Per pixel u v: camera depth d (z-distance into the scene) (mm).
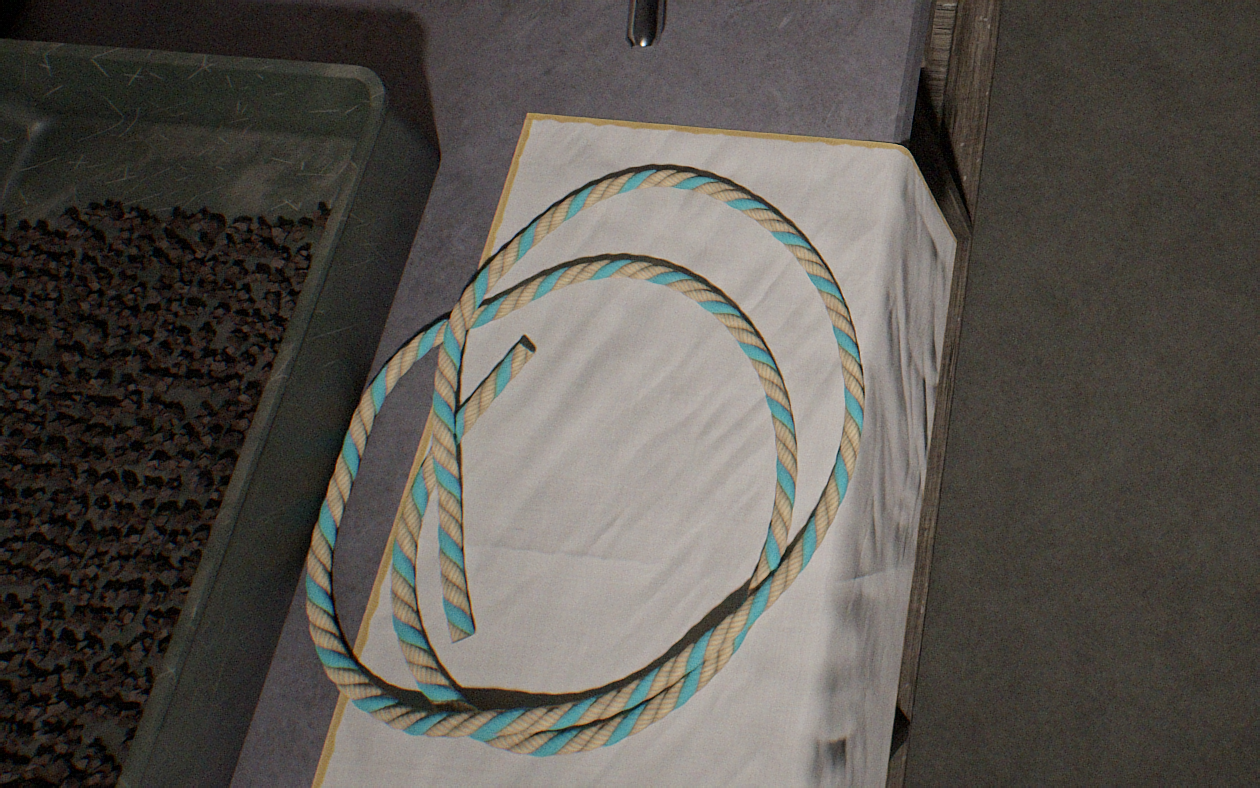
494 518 577
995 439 1382
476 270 633
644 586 562
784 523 564
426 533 575
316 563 561
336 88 600
